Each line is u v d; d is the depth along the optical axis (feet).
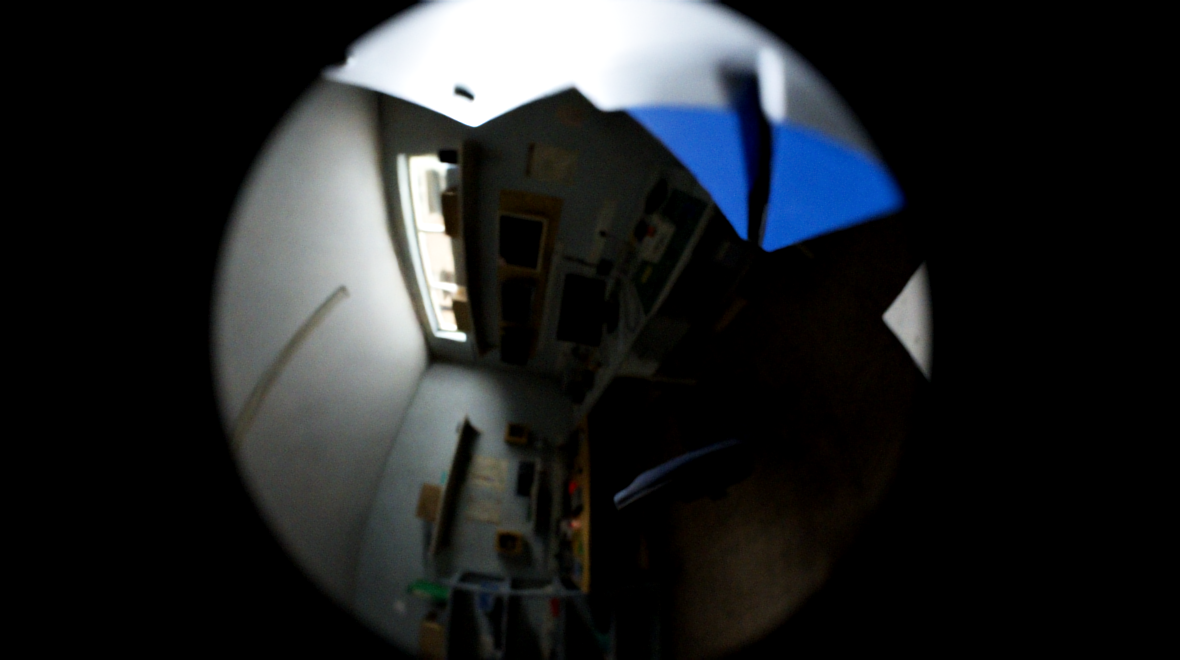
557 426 7.389
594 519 5.389
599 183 3.766
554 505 5.430
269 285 1.434
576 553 3.882
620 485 5.581
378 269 4.136
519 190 3.886
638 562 3.871
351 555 2.385
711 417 2.746
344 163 2.116
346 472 3.175
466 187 3.338
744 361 3.669
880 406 1.015
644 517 4.460
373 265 3.924
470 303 5.172
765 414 2.670
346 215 2.692
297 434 1.998
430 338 7.331
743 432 2.104
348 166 2.238
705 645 1.294
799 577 0.984
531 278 5.407
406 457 5.266
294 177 1.278
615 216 4.254
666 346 3.883
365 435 4.093
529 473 5.423
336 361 3.168
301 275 2.042
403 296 5.459
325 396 2.838
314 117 1.025
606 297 5.706
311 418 2.406
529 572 3.964
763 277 3.375
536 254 4.415
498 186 3.805
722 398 2.623
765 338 3.234
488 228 4.479
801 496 1.724
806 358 2.337
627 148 3.226
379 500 4.074
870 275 1.281
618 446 7.297
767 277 3.275
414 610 2.231
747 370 2.633
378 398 4.728
